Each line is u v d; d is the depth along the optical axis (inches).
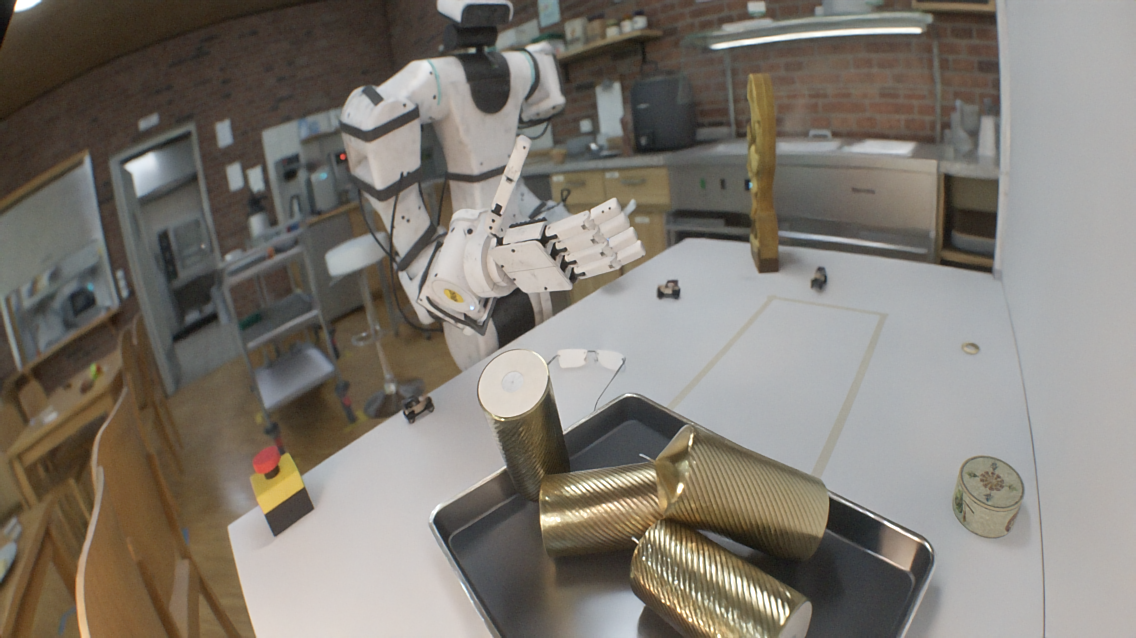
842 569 14.36
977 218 62.00
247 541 18.68
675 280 38.03
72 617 39.32
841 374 24.82
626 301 39.29
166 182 178.13
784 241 68.09
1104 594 6.36
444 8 29.84
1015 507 12.71
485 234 21.89
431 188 126.16
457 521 18.93
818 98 82.52
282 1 133.57
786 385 24.89
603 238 19.41
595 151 92.25
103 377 56.51
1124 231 7.80
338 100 168.64
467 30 31.34
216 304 204.69
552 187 101.94
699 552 13.05
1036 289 19.02
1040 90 17.09
